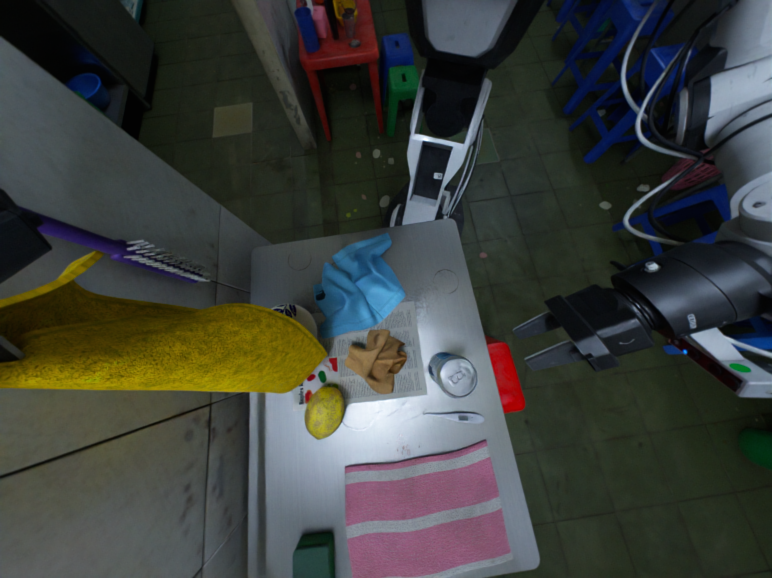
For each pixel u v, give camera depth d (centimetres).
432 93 50.2
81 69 140.8
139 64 158.9
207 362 19.2
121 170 30.7
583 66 156.9
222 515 38.1
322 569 35.3
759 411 106.0
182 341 17.9
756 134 23.7
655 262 22.5
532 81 161.8
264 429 43.4
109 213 28.6
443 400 43.8
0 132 21.0
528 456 104.0
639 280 22.4
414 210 65.5
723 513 96.7
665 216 126.6
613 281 26.8
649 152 143.8
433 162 59.7
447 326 47.3
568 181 140.2
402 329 47.3
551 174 141.8
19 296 12.4
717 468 100.8
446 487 39.9
